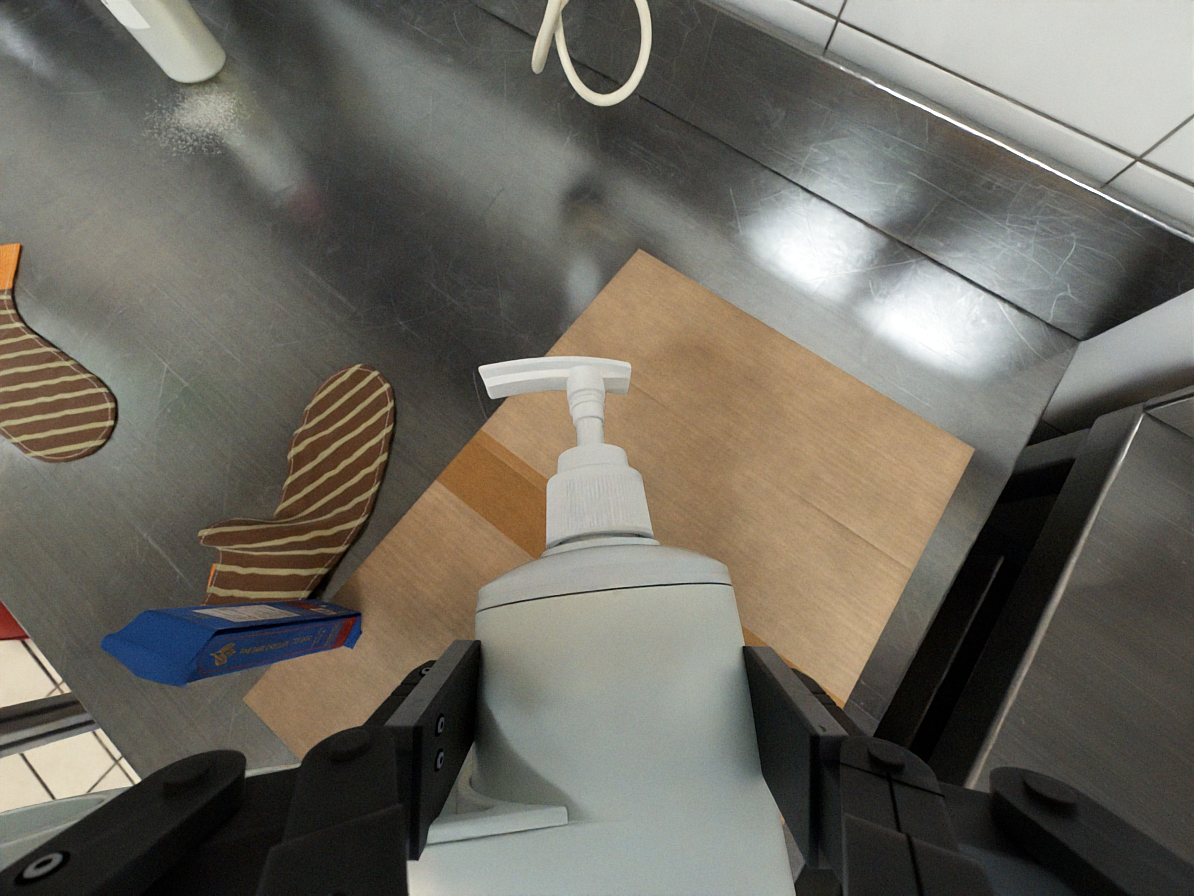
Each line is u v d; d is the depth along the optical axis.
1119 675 0.265
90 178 0.385
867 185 0.345
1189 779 0.249
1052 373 0.326
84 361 0.331
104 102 0.414
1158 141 0.243
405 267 0.356
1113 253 0.281
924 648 0.406
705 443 0.305
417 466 0.306
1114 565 0.284
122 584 0.282
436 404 0.320
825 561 0.281
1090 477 0.316
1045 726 0.257
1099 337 0.335
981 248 0.328
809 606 0.273
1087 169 0.269
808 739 0.071
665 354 0.326
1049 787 0.057
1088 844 0.050
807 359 0.325
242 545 0.265
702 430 0.308
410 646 0.266
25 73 0.426
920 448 0.304
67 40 0.440
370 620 0.271
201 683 0.265
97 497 0.299
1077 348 0.333
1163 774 0.250
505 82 0.421
